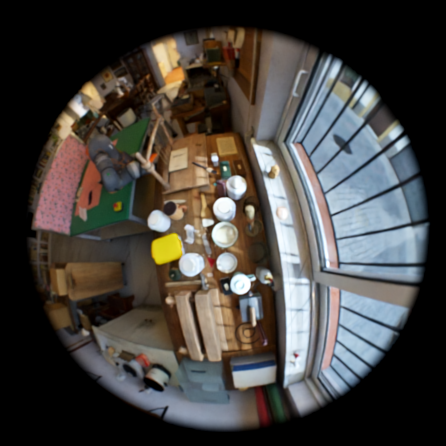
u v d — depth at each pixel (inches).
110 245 62.40
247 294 23.91
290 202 19.31
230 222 26.70
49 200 20.60
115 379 12.63
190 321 19.65
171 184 27.00
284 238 18.31
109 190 25.09
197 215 27.24
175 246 23.62
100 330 21.58
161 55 82.10
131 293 56.72
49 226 21.14
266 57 6.53
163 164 30.38
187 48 53.87
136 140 39.28
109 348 19.24
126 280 58.18
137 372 16.81
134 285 57.61
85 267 32.20
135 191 57.86
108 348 19.23
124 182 28.50
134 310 46.07
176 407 10.51
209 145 30.86
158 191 28.82
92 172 38.44
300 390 9.88
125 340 21.50
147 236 62.47
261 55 6.94
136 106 71.27
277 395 11.25
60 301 25.98
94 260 60.88
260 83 11.36
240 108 26.19
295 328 15.48
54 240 66.84
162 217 23.61
